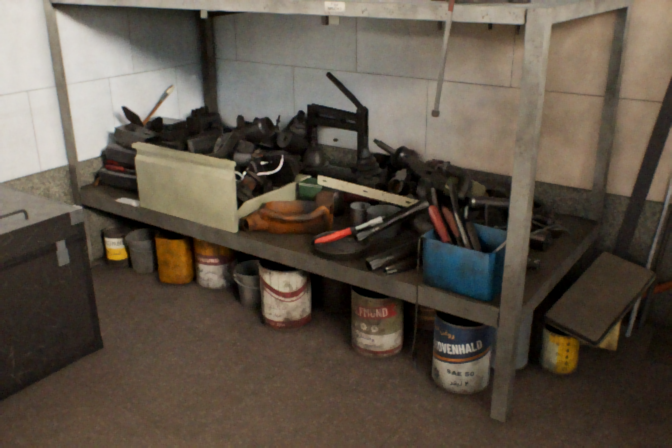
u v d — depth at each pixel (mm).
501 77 2215
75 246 1899
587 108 2089
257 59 2779
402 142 2505
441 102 2365
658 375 1897
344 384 1866
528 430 1679
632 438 1649
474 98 2291
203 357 1997
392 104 2480
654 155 1959
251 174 2223
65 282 1896
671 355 1982
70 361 1965
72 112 2446
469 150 2360
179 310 2267
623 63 1977
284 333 2123
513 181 1496
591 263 2178
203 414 1746
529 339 1926
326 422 1713
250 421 1718
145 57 2663
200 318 2216
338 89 2596
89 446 1633
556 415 1734
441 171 2131
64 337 1931
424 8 1492
